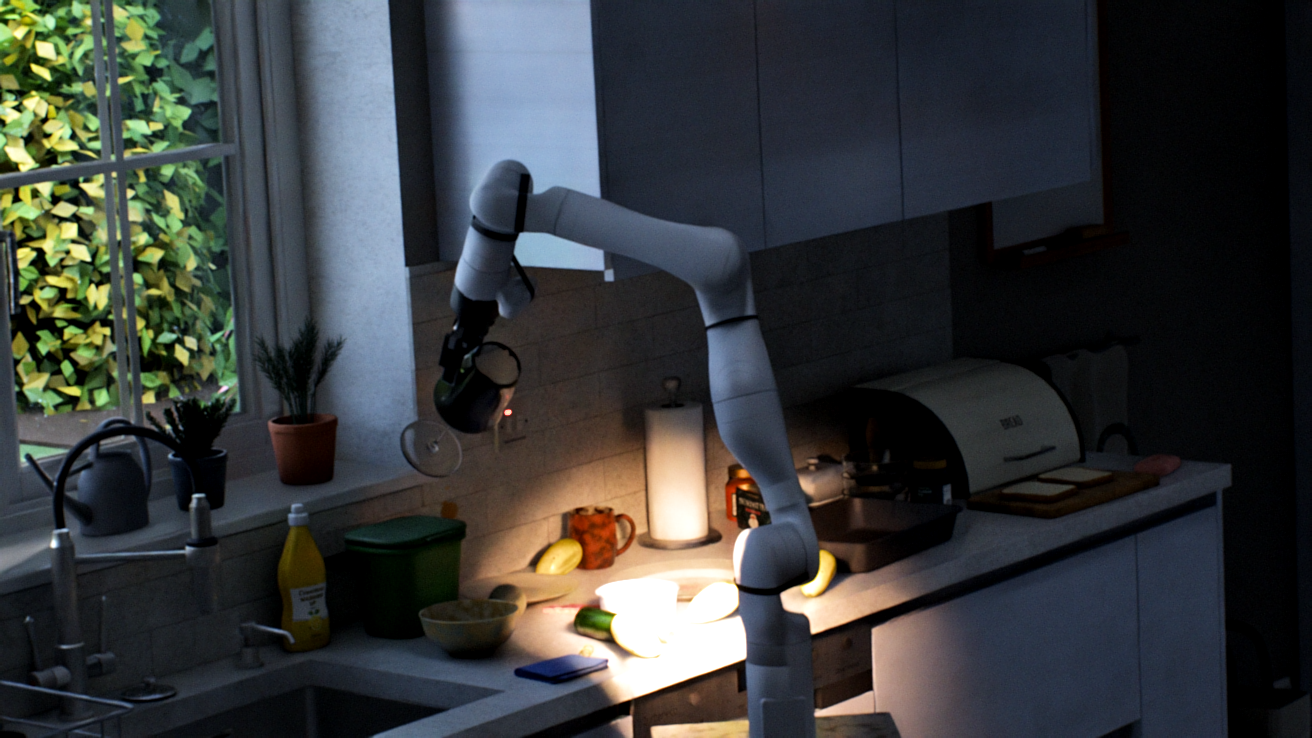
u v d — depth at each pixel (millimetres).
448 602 5413
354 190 5717
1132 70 7326
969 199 6278
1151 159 7405
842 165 5979
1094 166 6589
